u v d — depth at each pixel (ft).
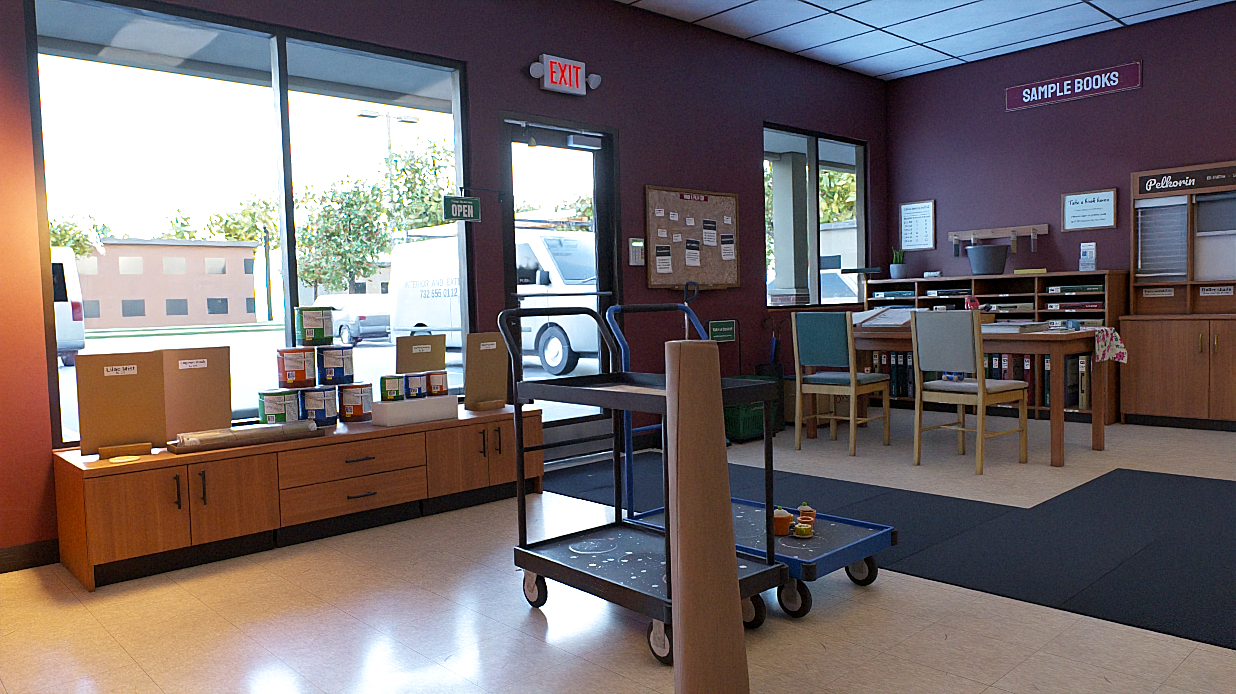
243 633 8.864
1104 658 7.658
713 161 20.662
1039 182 22.867
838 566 8.835
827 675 7.480
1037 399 21.763
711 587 6.339
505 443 14.363
